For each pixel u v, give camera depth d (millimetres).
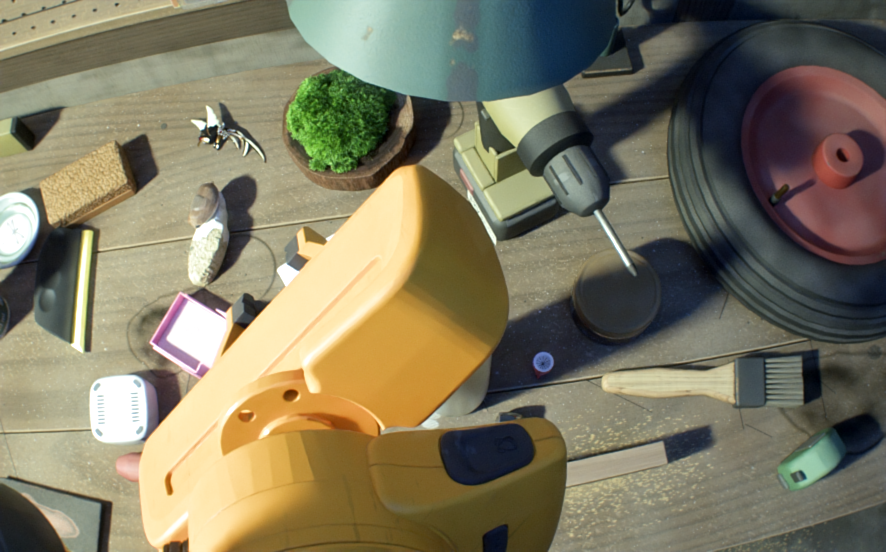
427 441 251
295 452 234
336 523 212
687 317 775
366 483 229
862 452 713
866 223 746
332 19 316
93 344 795
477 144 763
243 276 813
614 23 349
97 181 824
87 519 718
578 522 713
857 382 739
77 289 805
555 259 803
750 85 777
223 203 821
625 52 867
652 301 731
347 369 269
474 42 303
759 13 891
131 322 801
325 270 311
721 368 739
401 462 239
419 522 227
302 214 833
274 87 888
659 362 762
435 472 239
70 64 825
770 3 871
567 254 804
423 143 854
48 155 878
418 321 265
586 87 869
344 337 262
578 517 715
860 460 711
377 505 223
